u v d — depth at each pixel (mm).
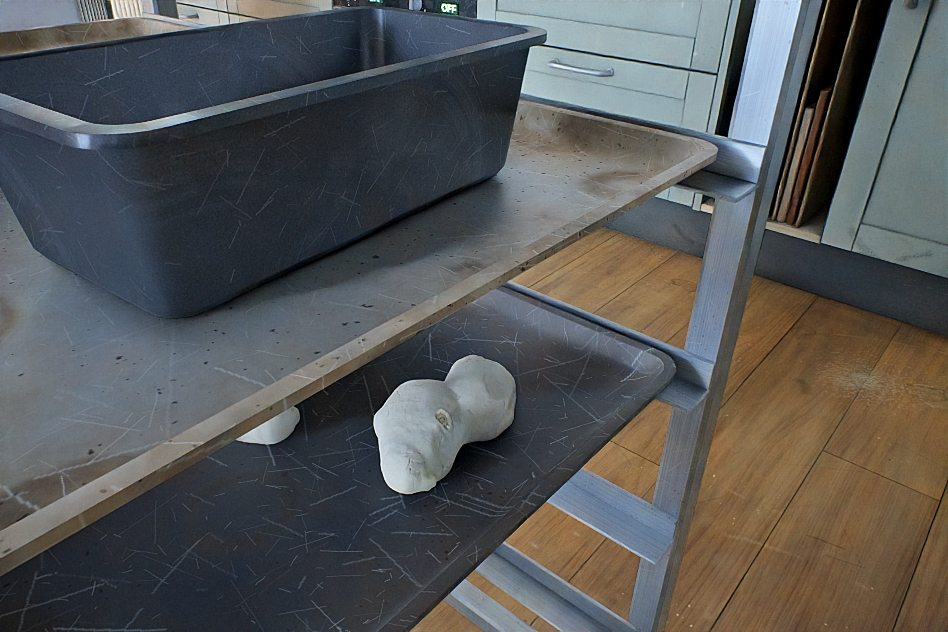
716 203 394
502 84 326
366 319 243
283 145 234
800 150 1532
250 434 374
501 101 332
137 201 202
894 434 1246
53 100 270
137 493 154
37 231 256
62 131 185
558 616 610
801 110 1493
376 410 415
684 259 1829
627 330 463
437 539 333
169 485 360
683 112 1647
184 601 302
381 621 294
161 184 203
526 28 338
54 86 270
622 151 395
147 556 322
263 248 246
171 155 201
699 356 438
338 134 253
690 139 376
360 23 384
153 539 330
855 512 1085
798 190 1568
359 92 252
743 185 369
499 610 740
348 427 401
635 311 1595
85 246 235
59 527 142
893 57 1340
